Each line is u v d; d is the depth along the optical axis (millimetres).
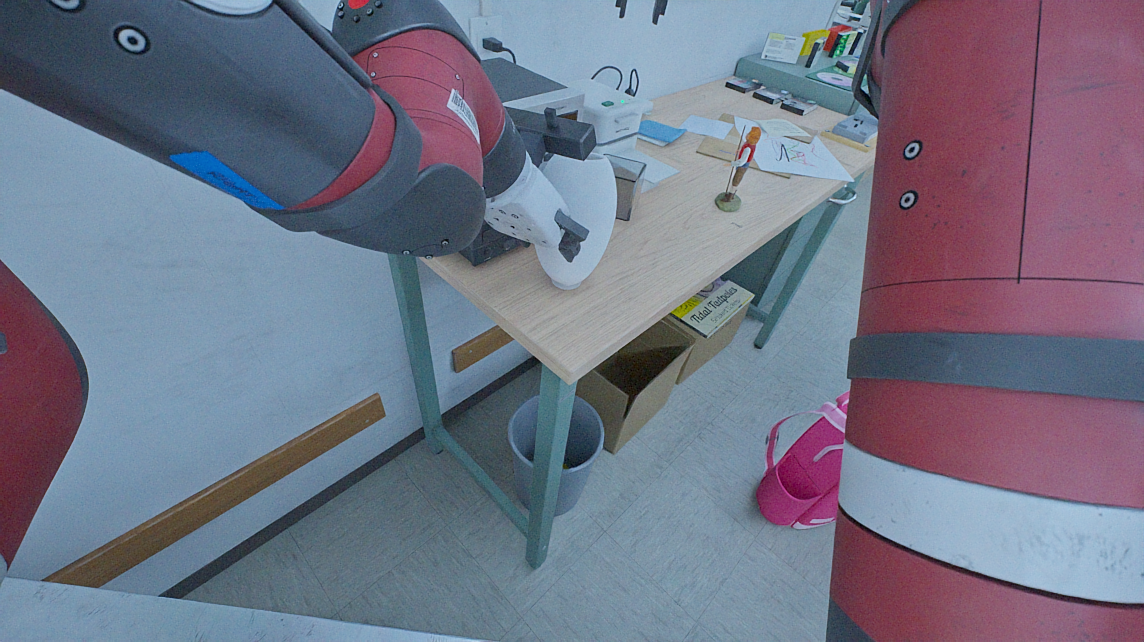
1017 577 160
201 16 146
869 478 200
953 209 180
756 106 1341
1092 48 162
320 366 1008
